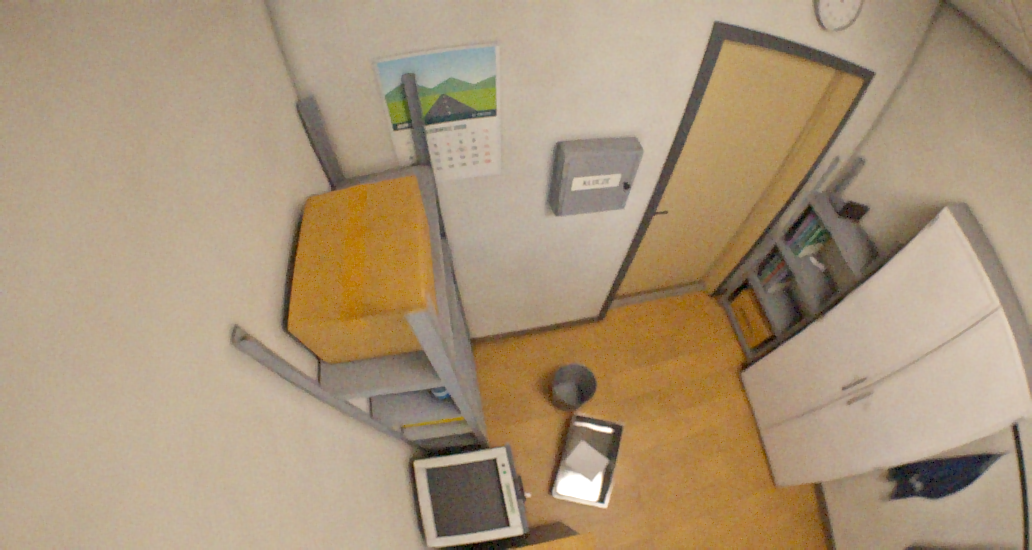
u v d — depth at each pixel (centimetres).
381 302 66.5
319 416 75.9
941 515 80.2
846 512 157.8
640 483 207.7
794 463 177.6
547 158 127.0
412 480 144.1
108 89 21.3
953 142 76.9
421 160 113.0
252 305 57.1
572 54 92.2
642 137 124.5
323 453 72.6
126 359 25.9
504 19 80.0
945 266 78.0
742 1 76.2
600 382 242.7
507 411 232.9
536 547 130.9
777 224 197.5
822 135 136.5
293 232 78.7
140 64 25.9
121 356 25.2
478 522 130.2
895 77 94.4
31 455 10.0
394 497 113.8
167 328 34.1
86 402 18.7
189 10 32.9
